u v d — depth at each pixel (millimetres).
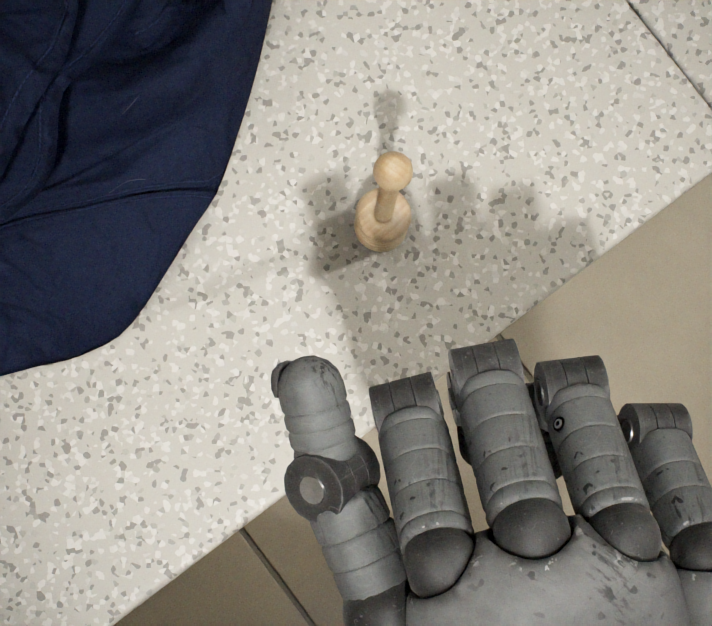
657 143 533
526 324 1432
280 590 1394
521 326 1431
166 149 509
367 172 528
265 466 515
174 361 518
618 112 534
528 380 1428
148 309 520
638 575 295
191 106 507
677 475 318
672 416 331
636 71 536
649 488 321
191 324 520
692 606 302
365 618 318
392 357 521
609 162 532
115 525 511
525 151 531
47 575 508
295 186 527
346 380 519
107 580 508
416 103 532
